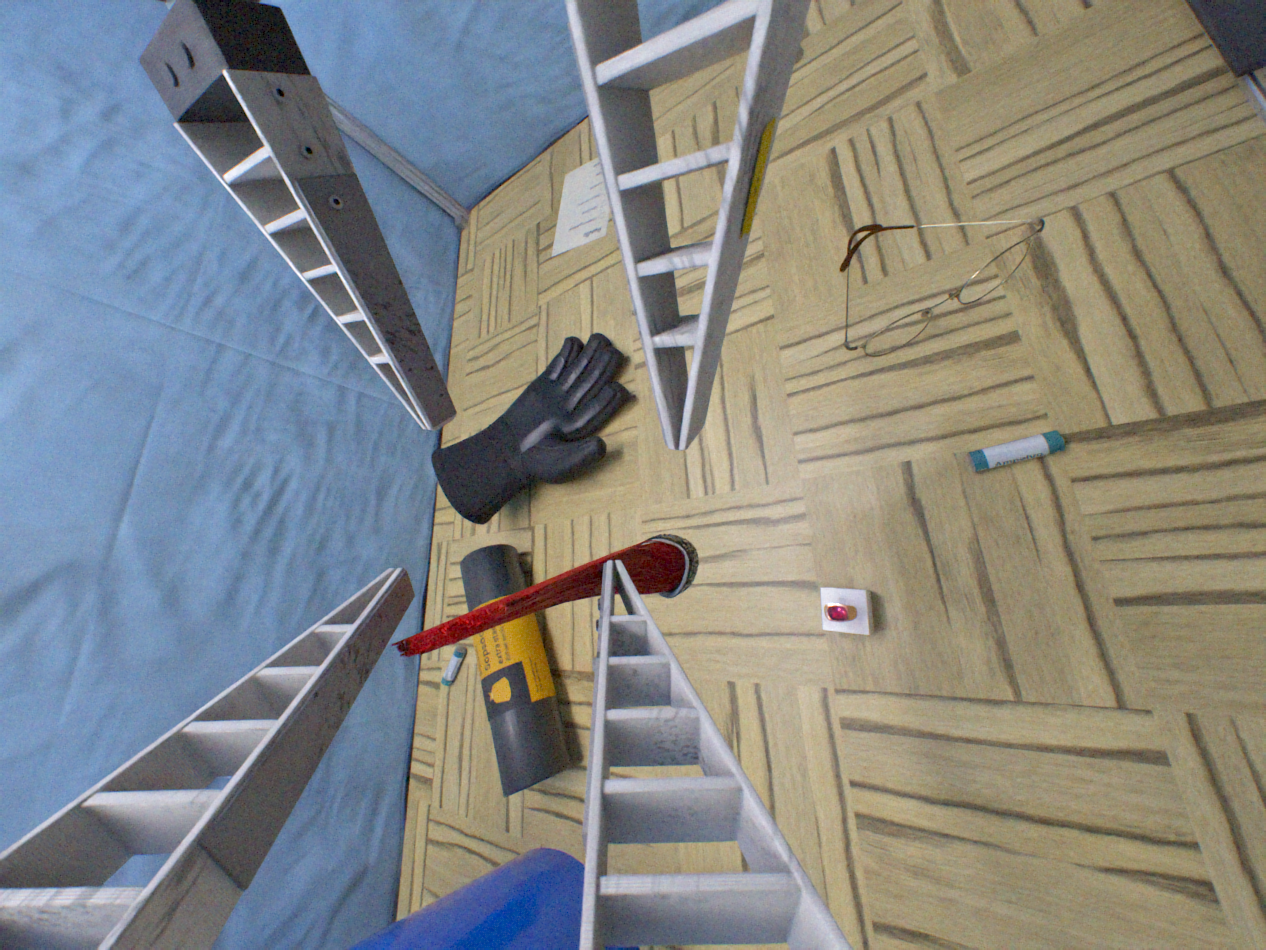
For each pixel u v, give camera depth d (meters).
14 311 0.389
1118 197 0.301
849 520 0.350
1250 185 0.267
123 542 0.412
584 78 0.060
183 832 0.076
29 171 0.411
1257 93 0.269
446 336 0.771
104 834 0.076
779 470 0.391
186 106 0.103
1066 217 0.315
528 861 0.410
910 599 0.316
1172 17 0.307
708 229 0.500
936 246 0.360
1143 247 0.288
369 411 0.637
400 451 0.660
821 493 0.367
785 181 0.456
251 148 0.120
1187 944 0.220
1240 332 0.256
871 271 0.385
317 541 0.545
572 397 0.523
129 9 0.495
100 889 0.062
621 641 0.109
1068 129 0.327
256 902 0.437
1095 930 0.237
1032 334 0.311
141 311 0.453
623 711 0.084
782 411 0.402
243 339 0.521
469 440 0.553
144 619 0.417
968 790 0.277
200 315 0.491
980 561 0.299
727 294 0.077
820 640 0.343
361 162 0.700
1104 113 0.316
